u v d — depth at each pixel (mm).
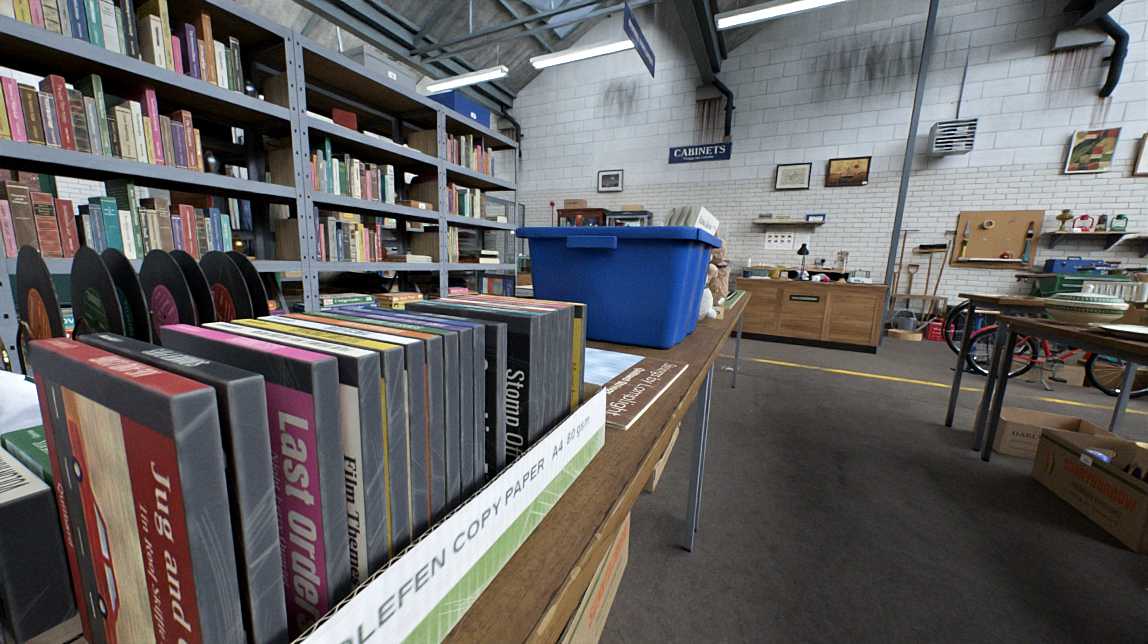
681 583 1082
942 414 2460
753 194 6541
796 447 1930
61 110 1258
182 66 1501
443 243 2700
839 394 2776
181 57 1496
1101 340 1246
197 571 112
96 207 1348
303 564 160
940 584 1114
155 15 1454
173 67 1479
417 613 166
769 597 1048
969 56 5154
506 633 190
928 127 5441
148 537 123
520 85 8169
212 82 1584
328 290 2649
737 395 2670
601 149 7661
